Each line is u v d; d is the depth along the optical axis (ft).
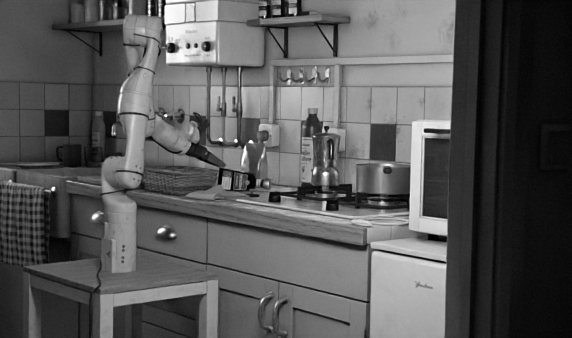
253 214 9.392
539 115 5.832
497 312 5.688
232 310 9.869
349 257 8.498
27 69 15.001
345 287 8.553
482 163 5.689
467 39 5.739
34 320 9.894
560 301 6.095
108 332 8.894
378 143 10.831
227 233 9.849
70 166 14.603
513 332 5.750
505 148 5.609
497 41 5.578
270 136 12.080
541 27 5.776
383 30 10.744
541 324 5.995
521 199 5.706
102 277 9.355
